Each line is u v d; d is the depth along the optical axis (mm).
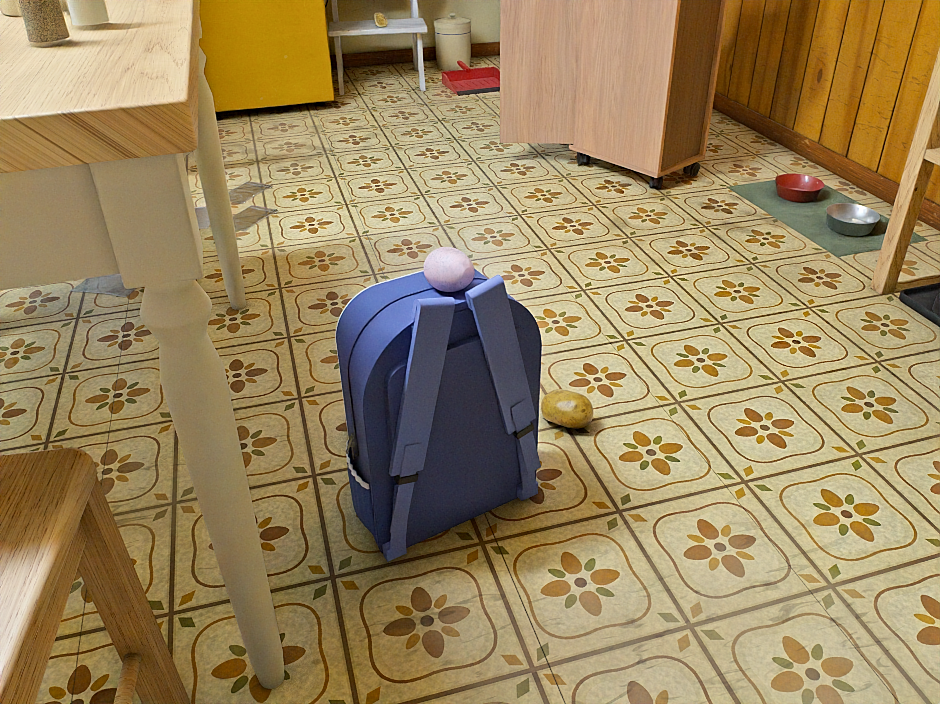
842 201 2274
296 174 2508
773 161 2560
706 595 1113
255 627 921
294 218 2221
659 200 2298
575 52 2343
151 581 1145
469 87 3321
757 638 1052
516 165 2550
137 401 1512
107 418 1468
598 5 2218
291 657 1037
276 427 1441
